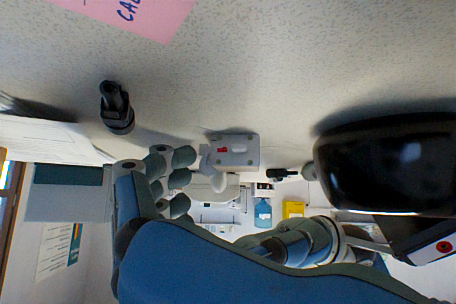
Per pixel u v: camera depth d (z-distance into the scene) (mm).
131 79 122
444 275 3782
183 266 114
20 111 158
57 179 480
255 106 152
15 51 101
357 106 147
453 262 3832
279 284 106
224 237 3661
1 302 1982
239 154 215
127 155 370
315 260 381
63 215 479
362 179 152
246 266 113
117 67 111
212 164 217
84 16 79
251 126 196
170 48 95
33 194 483
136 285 123
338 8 72
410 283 3722
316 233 393
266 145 265
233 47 93
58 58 105
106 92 109
